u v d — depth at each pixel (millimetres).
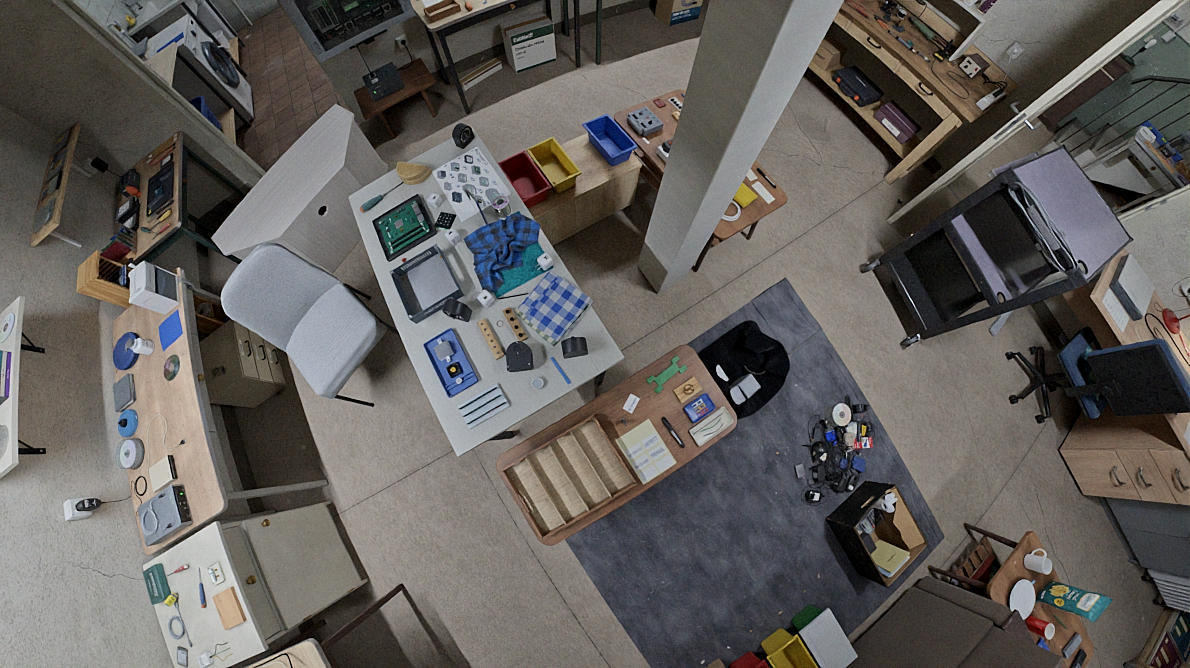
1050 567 1047
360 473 1745
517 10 2315
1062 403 1738
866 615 1466
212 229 2204
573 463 1340
